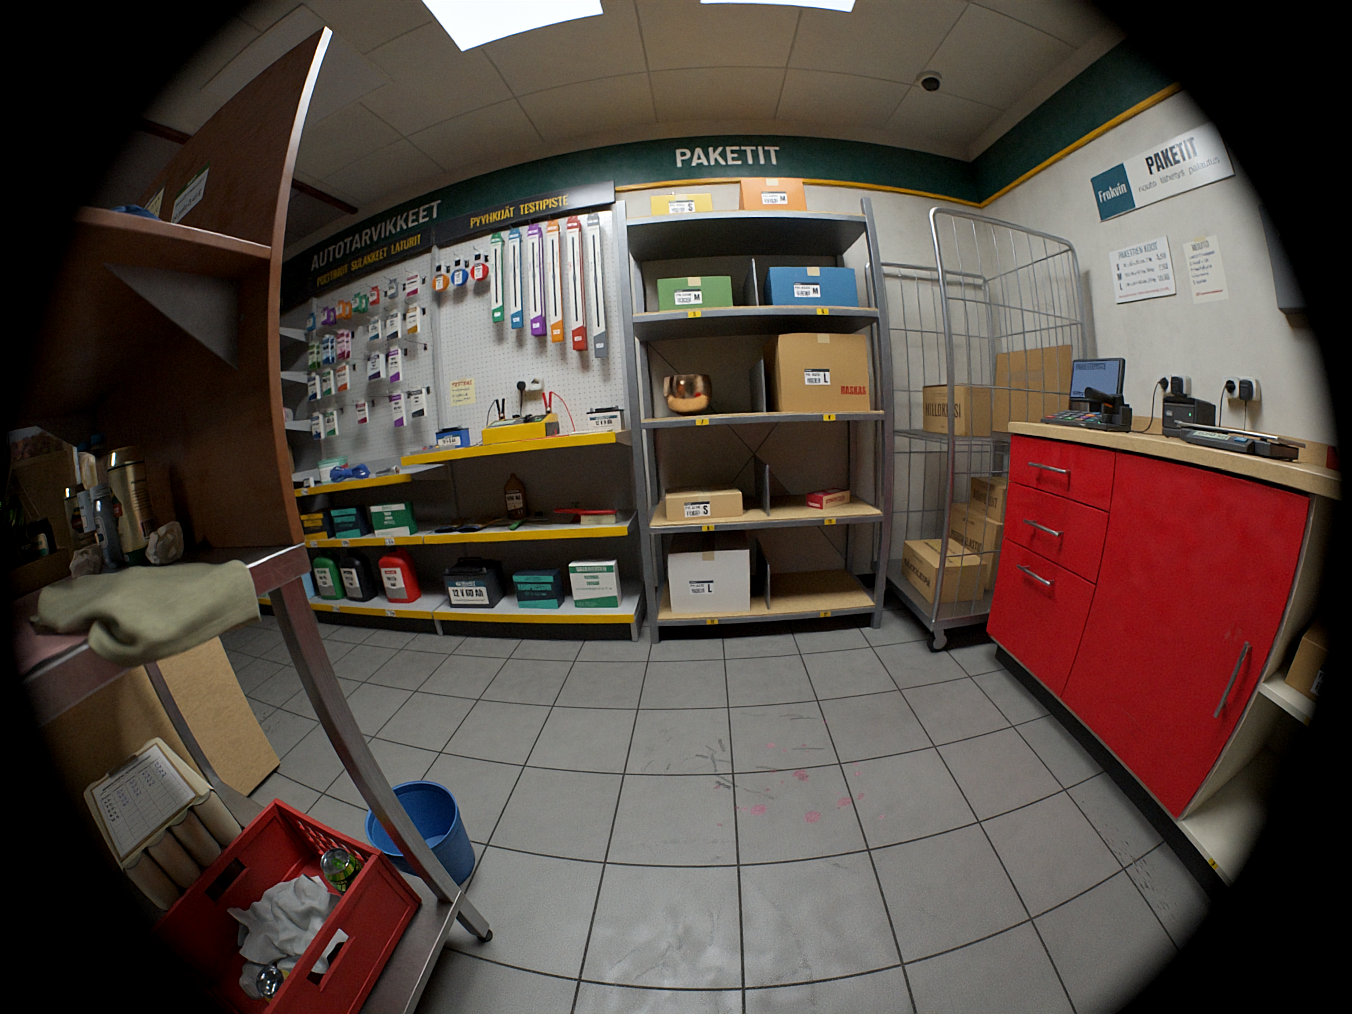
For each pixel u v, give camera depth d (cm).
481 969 46.6
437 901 47.9
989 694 112.8
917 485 196.1
